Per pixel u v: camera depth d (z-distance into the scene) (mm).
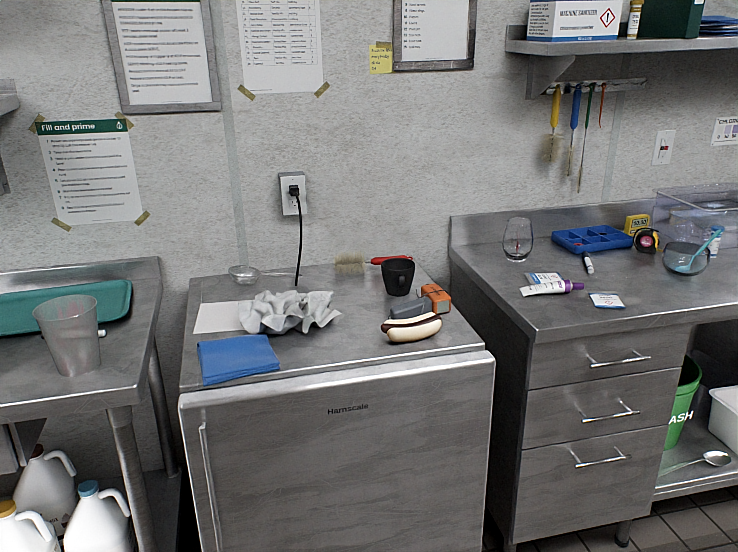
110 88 1541
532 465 1621
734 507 2066
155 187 1662
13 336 1425
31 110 1519
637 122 1947
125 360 1317
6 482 1904
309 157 1732
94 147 1585
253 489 1288
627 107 1917
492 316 1677
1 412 1179
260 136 1676
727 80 1966
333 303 1564
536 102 1836
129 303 1546
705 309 1522
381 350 1341
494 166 1885
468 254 1871
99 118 1562
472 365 1302
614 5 1590
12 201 1590
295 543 1377
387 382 1264
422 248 1937
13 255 1643
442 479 1411
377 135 1756
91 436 1913
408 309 1457
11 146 1539
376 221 1861
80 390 1214
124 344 1382
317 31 1605
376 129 1748
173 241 1732
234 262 1801
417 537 1465
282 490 1308
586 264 1754
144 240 1711
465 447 1389
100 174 1614
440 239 1940
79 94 1530
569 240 1914
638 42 1573
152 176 1649
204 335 1415
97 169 1607
